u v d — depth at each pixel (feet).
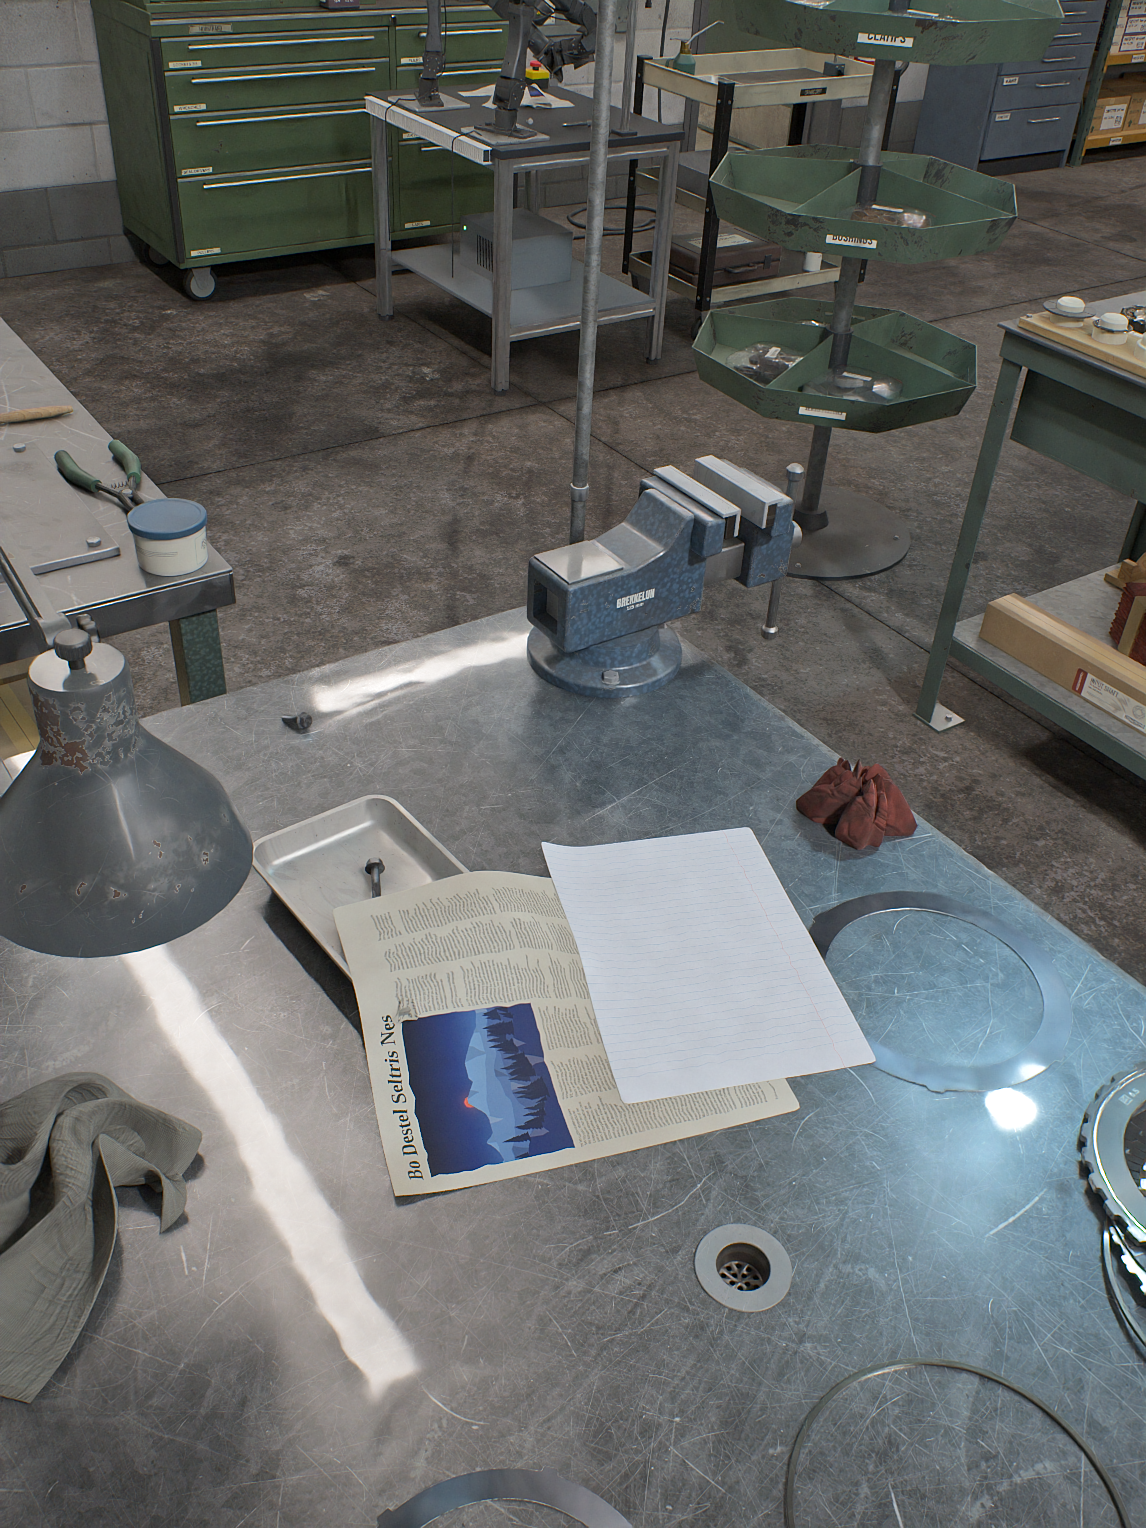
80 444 6.237
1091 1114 3.381
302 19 15.151
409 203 17.068
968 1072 3.502
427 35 13.998
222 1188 3.112
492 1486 2.608
